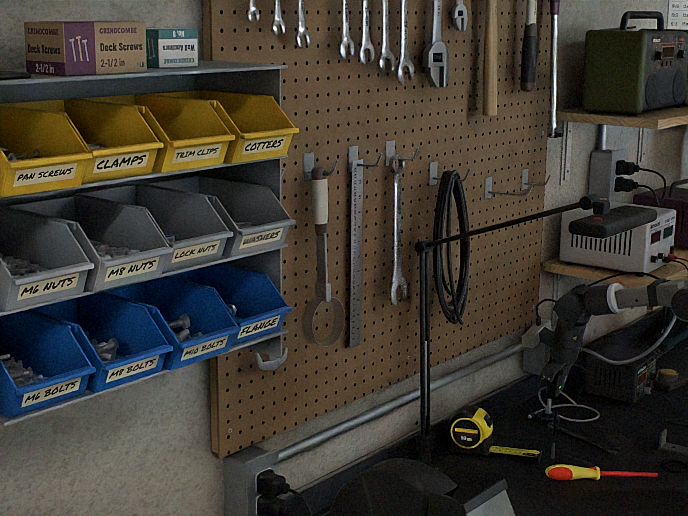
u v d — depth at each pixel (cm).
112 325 130.0
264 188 138.8
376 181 178.3
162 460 153.5
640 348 270.2
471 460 202.4
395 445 196.8
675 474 196.8
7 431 132.0
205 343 128.0
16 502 134.7
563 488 190.8
